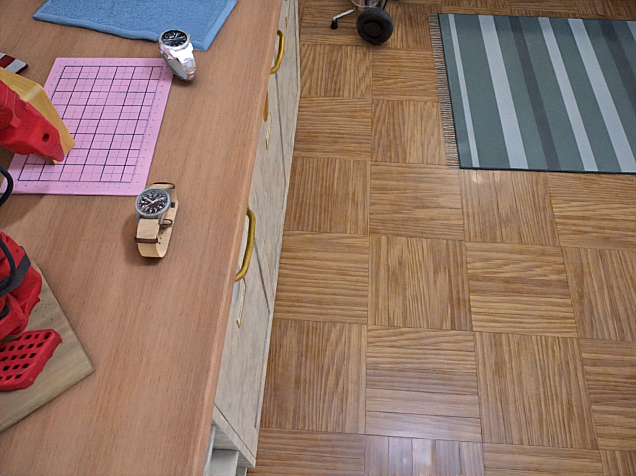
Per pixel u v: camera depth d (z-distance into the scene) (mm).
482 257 1561
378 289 1506
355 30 2115
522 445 1281
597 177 1720
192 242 569
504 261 1554
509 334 1434
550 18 2151
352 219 1633
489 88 1930
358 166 1743
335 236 1600
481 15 2159
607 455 1267
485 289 1506
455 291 1503
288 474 1249
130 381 489
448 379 1369
